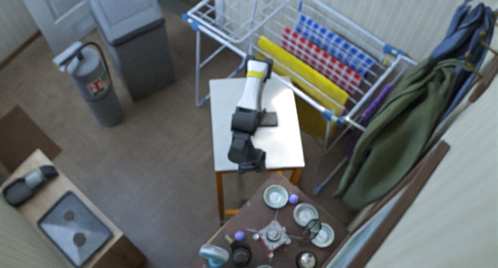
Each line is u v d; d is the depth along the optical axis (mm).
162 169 2582
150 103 2732
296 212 1600
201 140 2623
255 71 1261
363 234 898
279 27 2248
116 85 2798
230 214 2255
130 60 2336
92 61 2131
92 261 1859
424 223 437
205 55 2823
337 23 1888
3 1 2521
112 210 2525
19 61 2947
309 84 1674
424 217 461
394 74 1871
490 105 541
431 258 313
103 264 1952
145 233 2468
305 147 2564
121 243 1953
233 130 1278
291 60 1718
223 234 1608
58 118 2753
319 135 2039
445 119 1209
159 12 2124
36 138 2712
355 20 1782
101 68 2207
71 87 2824
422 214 486
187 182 2545
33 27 2908
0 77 2917
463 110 868
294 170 1723
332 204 2444
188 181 2547
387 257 499
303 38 1743
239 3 2323
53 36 2721
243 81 1787
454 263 252
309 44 1739
